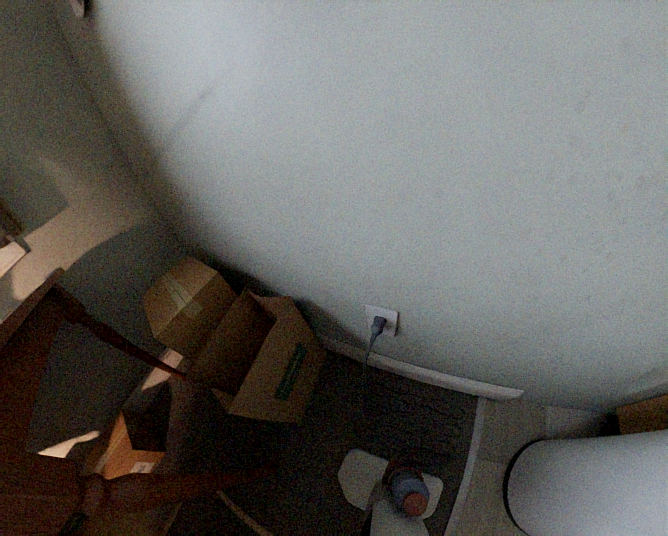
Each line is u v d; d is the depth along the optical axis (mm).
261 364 364
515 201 130
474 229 173
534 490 164
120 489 80
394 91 116
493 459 321
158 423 541
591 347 161
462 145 124
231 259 557
